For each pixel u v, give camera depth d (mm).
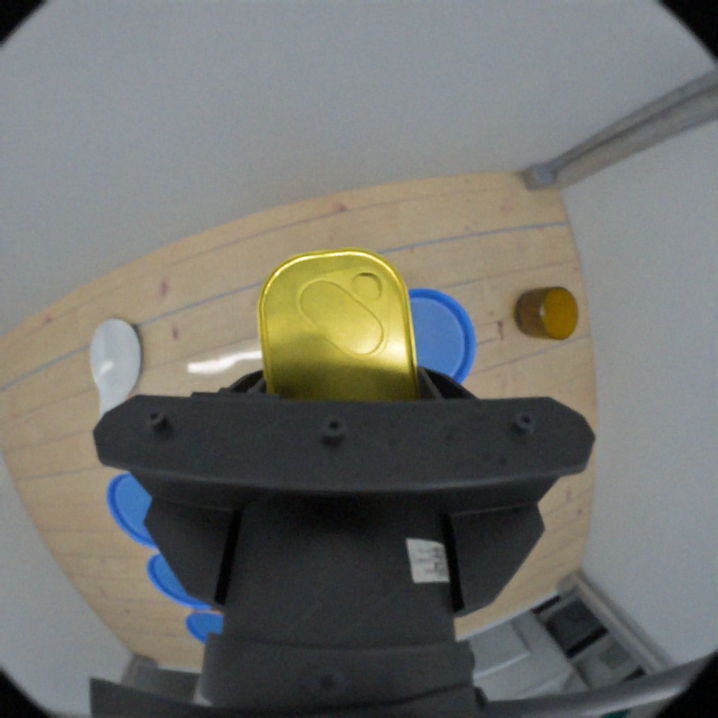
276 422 60
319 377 119
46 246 226
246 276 416
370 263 118
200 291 412
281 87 168
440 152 336
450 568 68
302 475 50
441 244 433
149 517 70
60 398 406
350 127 247
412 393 121
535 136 298
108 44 69
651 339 334
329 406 63
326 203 413
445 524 77
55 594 376
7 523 341
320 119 223
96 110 111
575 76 160
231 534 72
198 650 495
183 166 227
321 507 61
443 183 422
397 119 246
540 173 396
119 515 385
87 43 60
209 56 115
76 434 416
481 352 457
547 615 1041
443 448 54
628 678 525
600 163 297
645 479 366
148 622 475
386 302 117
